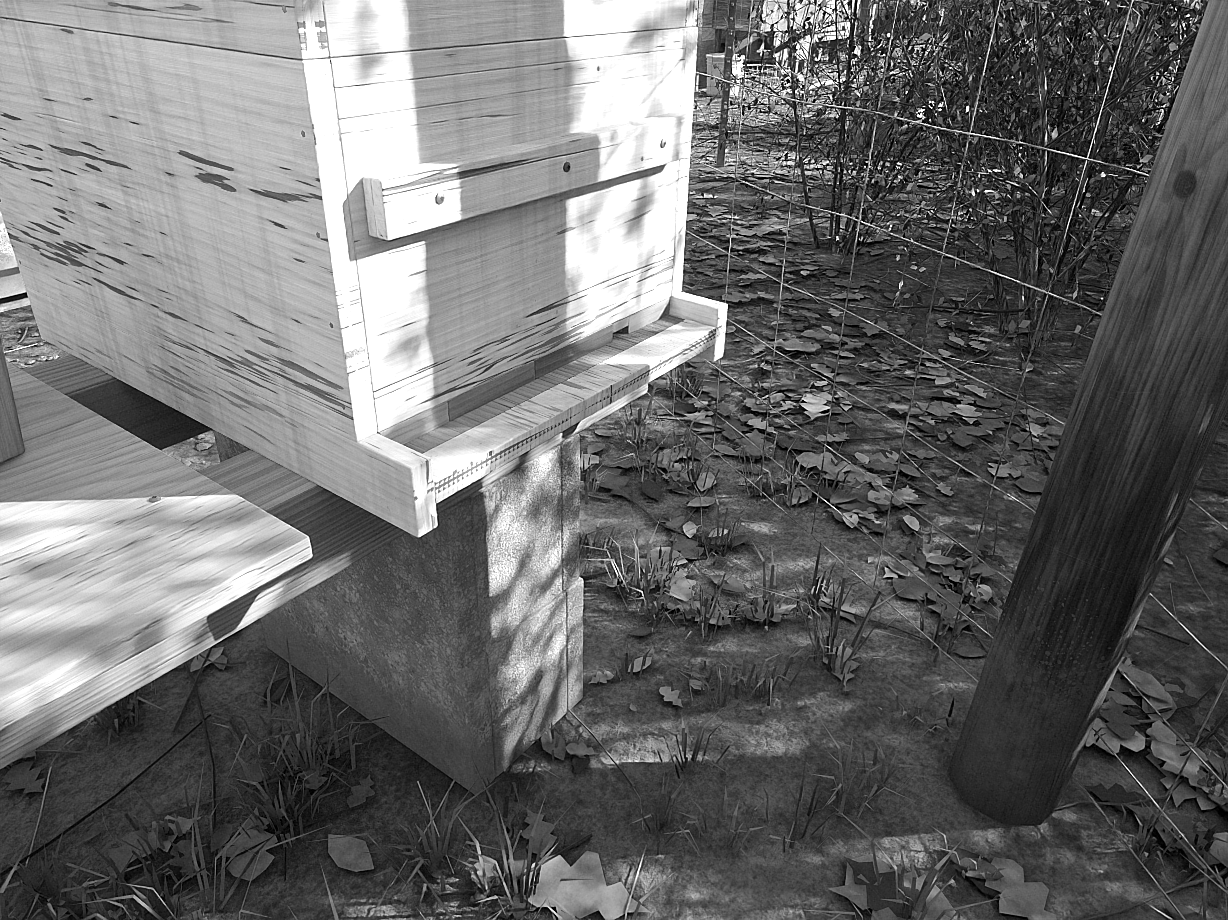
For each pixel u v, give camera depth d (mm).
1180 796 1026
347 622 1025
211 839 937
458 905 893
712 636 1252
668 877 867
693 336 851
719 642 1242
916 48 9129
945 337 2255
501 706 983
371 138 546
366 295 582
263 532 588
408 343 625
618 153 718
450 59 575
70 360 858
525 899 893
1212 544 1479
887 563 1410
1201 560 1440
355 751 1058
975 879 925
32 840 937
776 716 1125
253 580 560
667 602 1274
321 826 967
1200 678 1202
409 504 606
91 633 499
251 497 657
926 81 2146
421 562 867
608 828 975
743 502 1558
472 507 836
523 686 1008
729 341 2193
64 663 478
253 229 589
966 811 1007
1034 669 901
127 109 626
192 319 690
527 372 744
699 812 996
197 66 555
